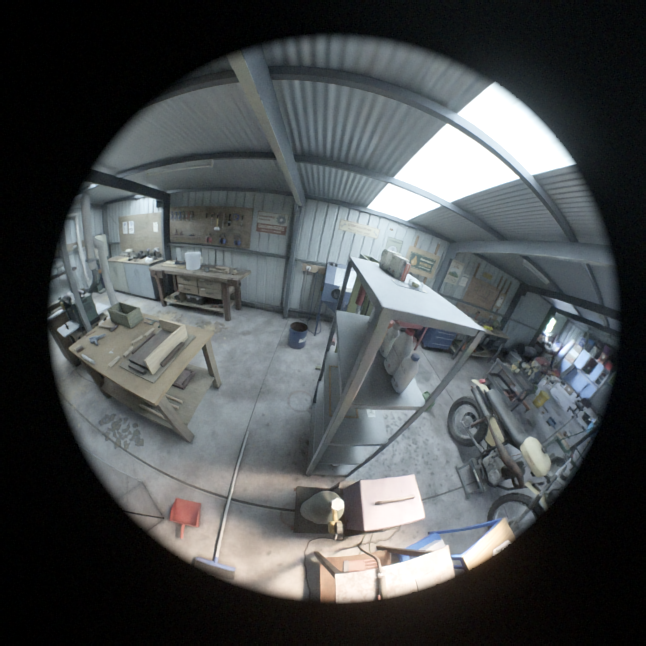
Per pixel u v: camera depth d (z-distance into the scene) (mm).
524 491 878
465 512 888
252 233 2840
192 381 1523
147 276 2491
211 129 846
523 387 1662
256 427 1533
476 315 3663
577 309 2371
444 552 311
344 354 865
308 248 3056
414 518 504
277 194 2516
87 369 729
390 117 706
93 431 596
